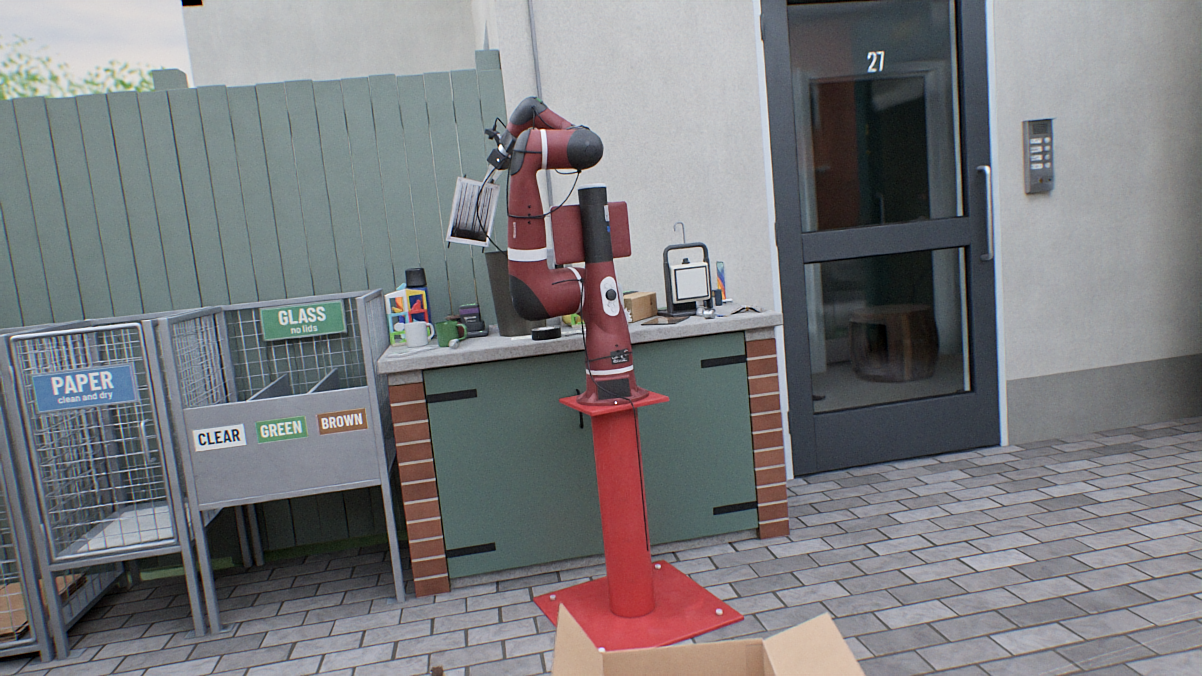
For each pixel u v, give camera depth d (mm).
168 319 2313
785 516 2725
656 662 1609
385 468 2457
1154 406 3595
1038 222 3394
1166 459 3121
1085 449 3340
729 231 3158
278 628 2422
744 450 2675
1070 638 1945
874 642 2013
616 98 3024
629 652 1606
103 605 2724
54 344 2510
